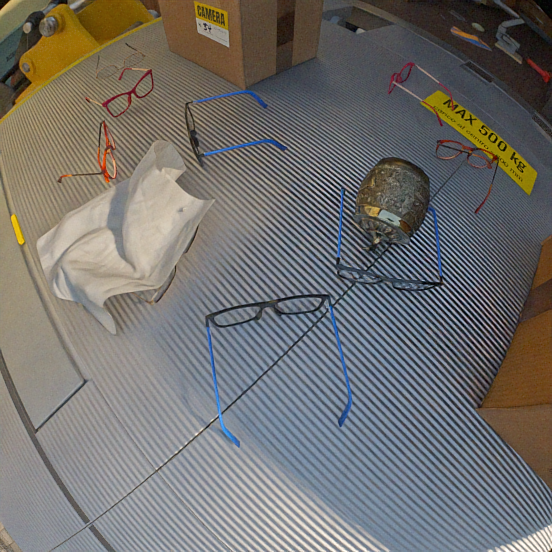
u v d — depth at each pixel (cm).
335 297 36.8
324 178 43.4
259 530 27.0
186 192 42.3
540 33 145.9
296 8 41.9
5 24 87.7
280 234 39.8
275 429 31.2
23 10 93.2
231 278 37.5
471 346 34.4
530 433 23.5
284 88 51.8
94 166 44.8
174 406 31.9
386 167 32.7
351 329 35.3
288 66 53.6
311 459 30.0
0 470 26.5
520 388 25.5
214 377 29.2
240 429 31.2
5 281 37.2
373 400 32.3
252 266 38.1
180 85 52.6
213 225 40.3
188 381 33.0
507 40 71.1
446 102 52.9
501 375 31.1
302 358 34.1
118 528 26.0
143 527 26.4
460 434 30.4
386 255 38.9
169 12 46.7
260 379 33.3
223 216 40.8
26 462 27.8
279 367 33.7
